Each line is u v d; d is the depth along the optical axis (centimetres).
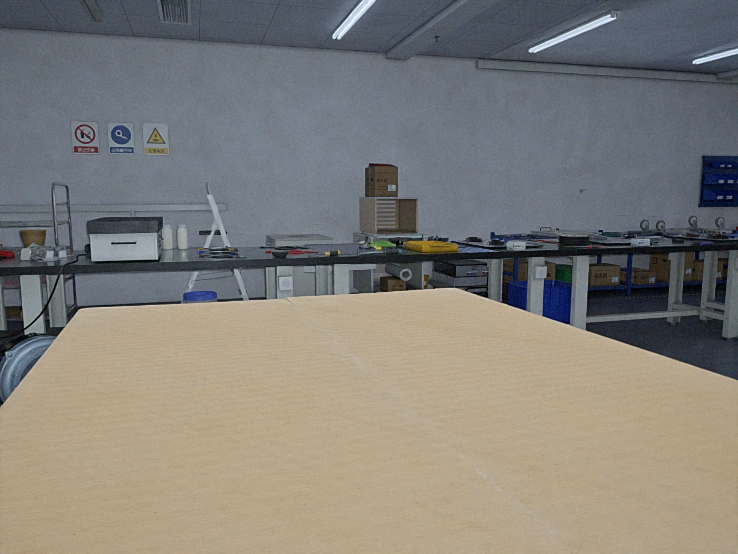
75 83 560.7
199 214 607.3
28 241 370.6
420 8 485.9
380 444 20.6
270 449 20.2
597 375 28.3
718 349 452.4
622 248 417.9
